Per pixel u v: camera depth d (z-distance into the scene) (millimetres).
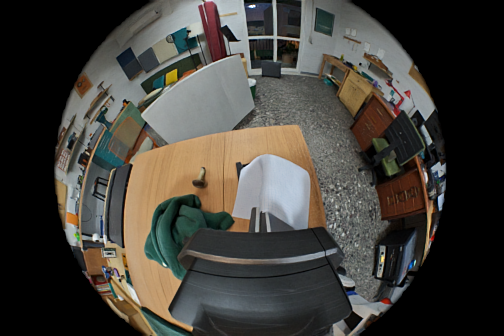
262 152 314
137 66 1028
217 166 309
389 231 595
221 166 308
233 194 275
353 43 606
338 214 871
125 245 209
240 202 235
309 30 946
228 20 859
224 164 310
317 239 54
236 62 846
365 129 967
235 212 228
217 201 270
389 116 511
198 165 317
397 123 351
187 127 847
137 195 295
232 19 847
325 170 1068
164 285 164
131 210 272
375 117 734
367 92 847
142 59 955
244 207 236
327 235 55
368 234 697
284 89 1735
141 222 253
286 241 57
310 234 59
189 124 850
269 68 1779
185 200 236
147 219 258
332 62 1265
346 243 732
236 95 1101
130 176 336
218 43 1093
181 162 328
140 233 237
